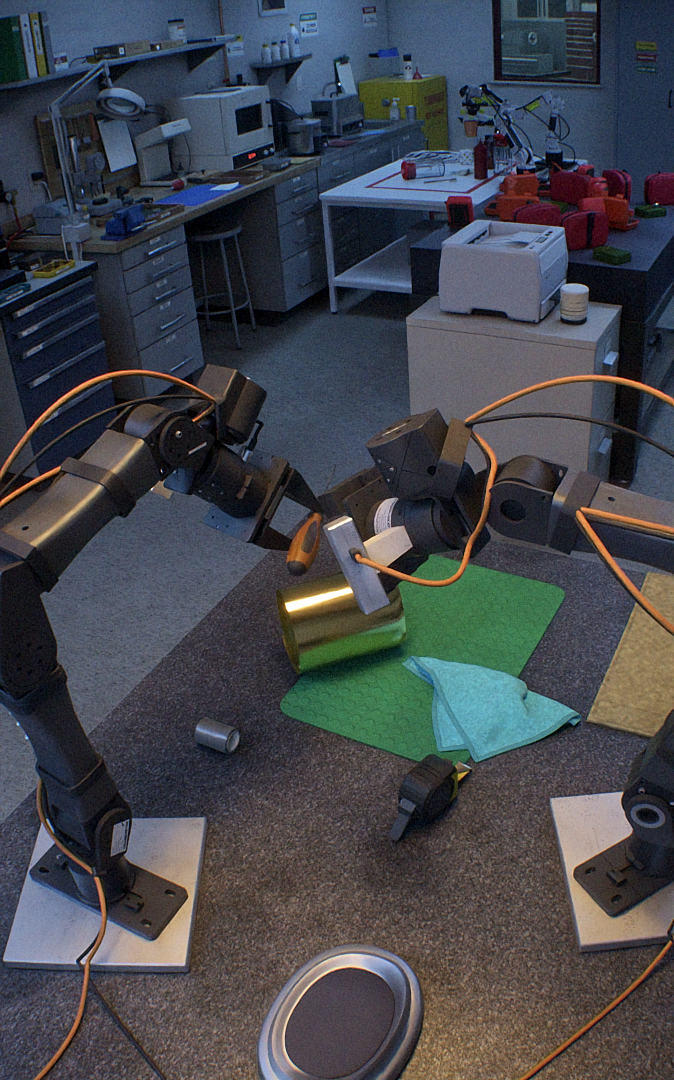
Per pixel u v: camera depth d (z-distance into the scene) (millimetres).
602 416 3226
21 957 941
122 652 2928
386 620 1308
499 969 924
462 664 1315
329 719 1263
